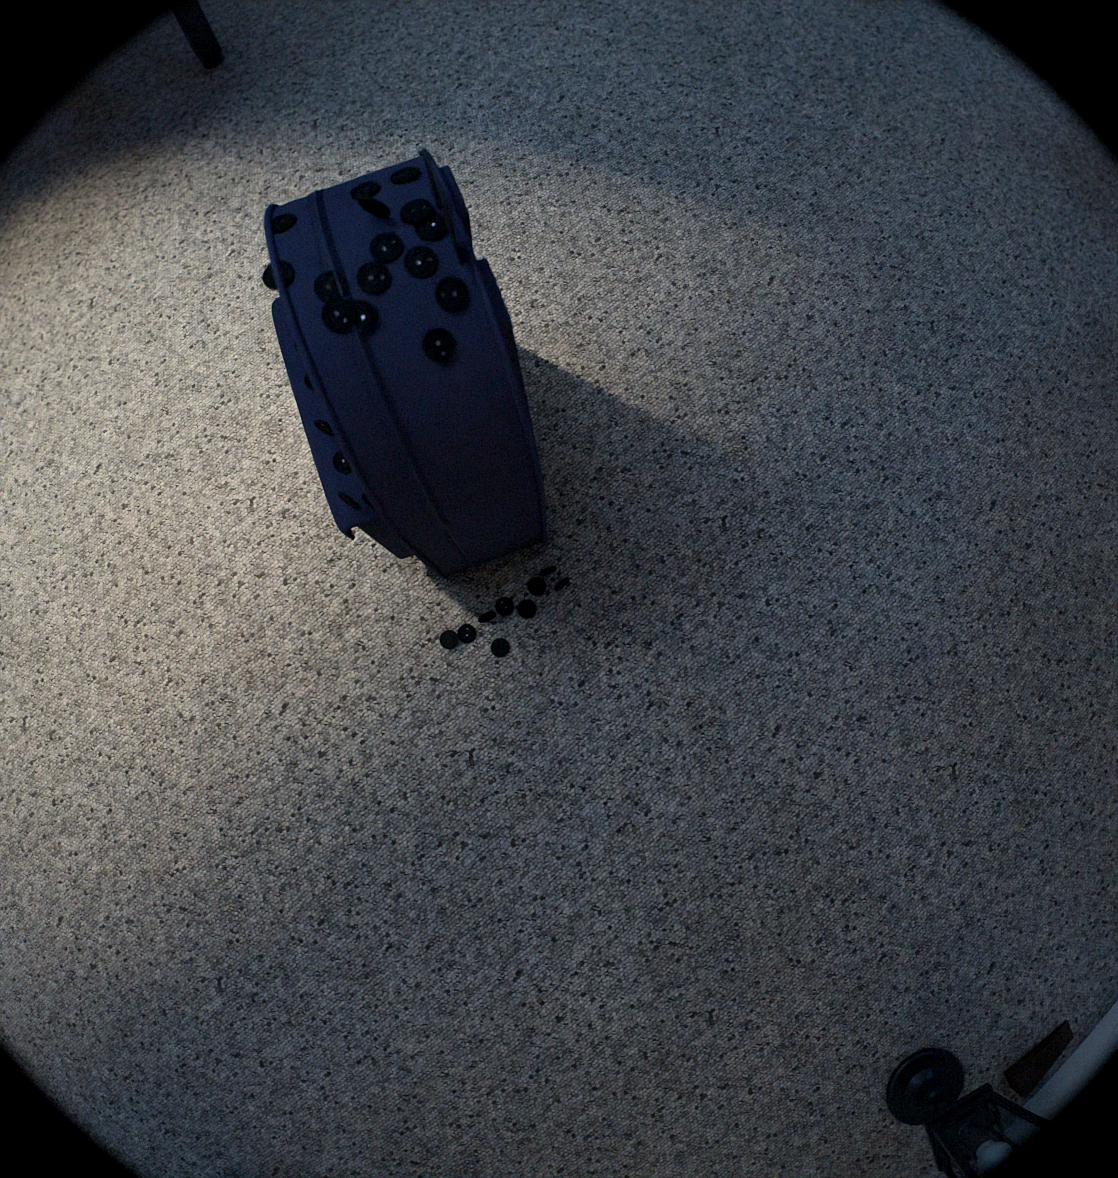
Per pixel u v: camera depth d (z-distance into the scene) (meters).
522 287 0.856
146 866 0.757
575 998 0.743
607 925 0.754
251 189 0.876
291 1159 0.710
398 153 0.884
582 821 0.769
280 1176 0.706
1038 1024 0.735
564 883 0.760
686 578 0.807
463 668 0.791
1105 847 0.765
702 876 0.762
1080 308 0.864
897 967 0.748
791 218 0.874
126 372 0.839
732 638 0.798
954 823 0.770
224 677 0.788
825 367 0.844
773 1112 0.724
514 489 0.564
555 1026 0.738
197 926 0.748
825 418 0.835
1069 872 0.762
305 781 0.773
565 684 0.790
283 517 0.814
